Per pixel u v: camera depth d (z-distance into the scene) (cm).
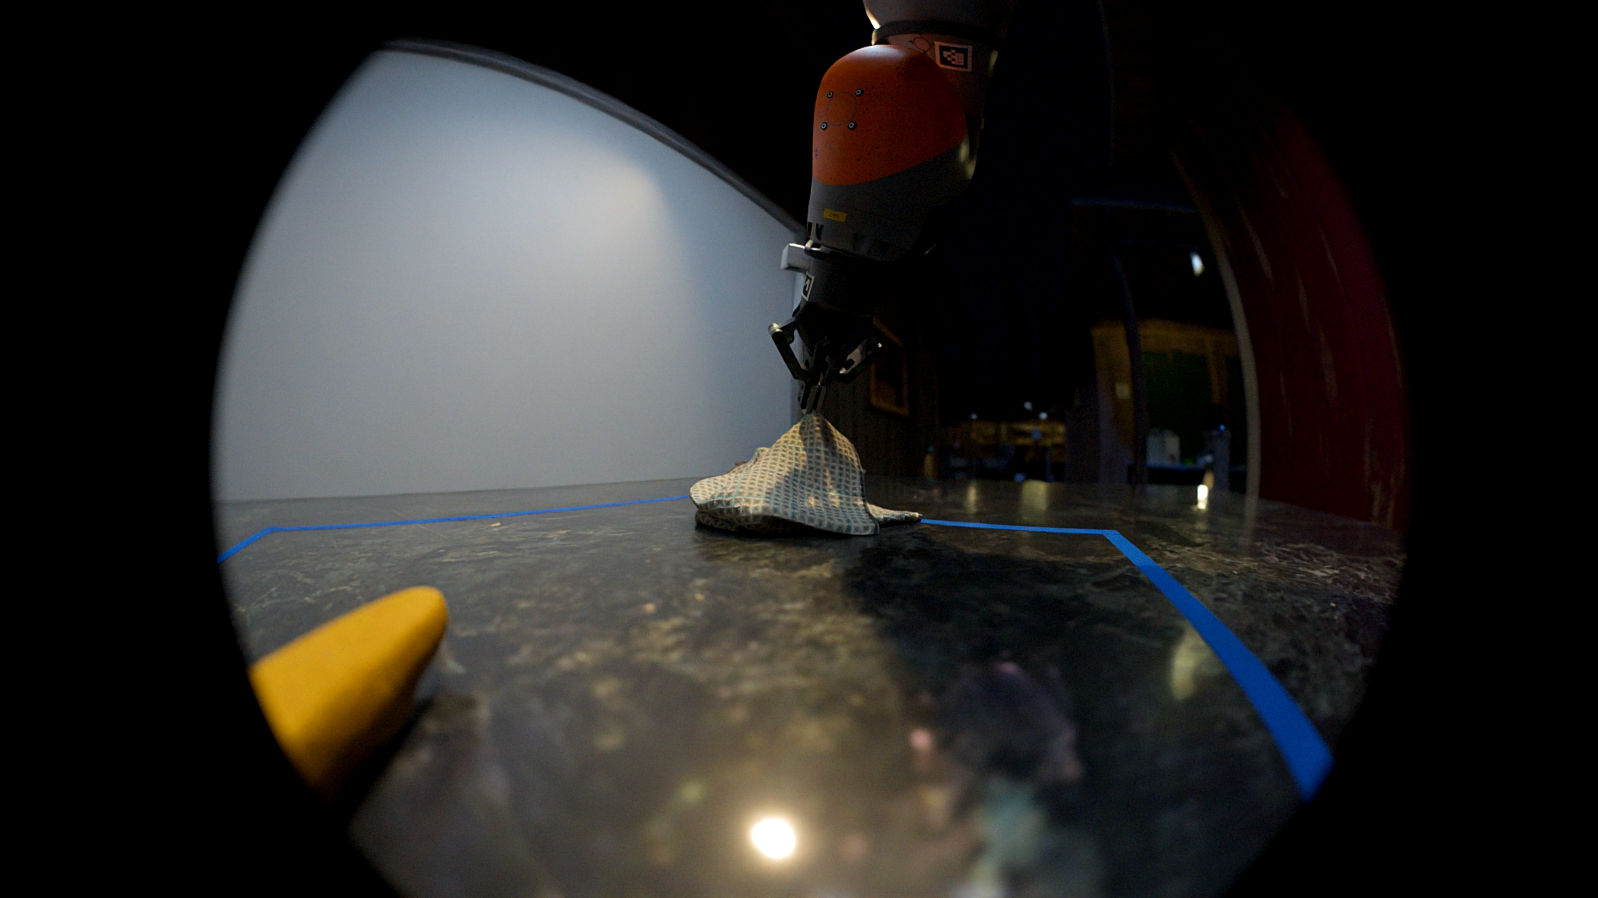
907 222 22.5
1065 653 8.6
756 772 5.3
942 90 13.8
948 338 410.5
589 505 37.1
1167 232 129.9
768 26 93.9
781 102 116.1
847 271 25.9
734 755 5.8
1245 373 56.1
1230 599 7.2
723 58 78.4
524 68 20.1
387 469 25.1
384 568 8.4
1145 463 168.0
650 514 34.2
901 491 60.2
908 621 12.7
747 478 29.4
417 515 19.9
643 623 11.6
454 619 7.8
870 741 6.3
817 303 28.5
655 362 72.5
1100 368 267.3
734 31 76.7
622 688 7.5
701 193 76.6
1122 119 58.9
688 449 82.2
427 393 31.2
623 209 58.3
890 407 234.4
